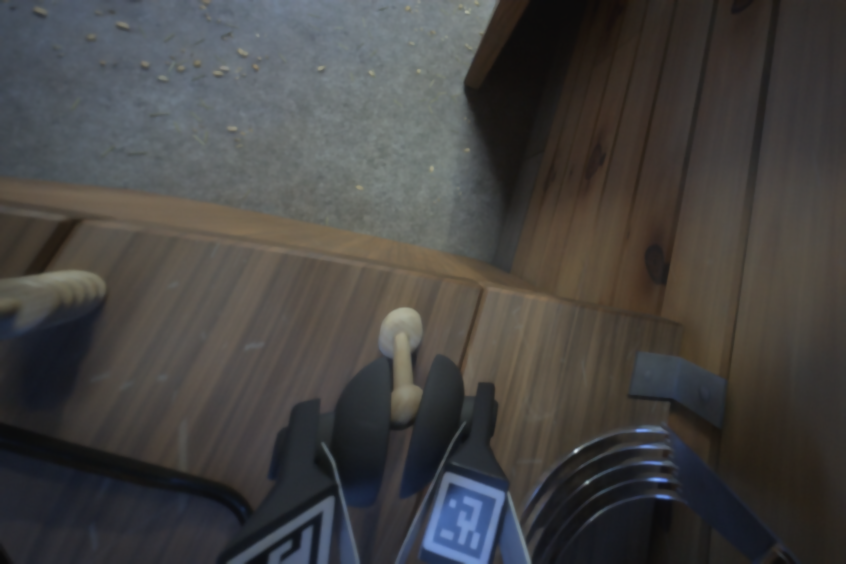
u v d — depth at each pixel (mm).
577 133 701
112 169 686
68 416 161
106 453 161
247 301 185
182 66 736
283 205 780
